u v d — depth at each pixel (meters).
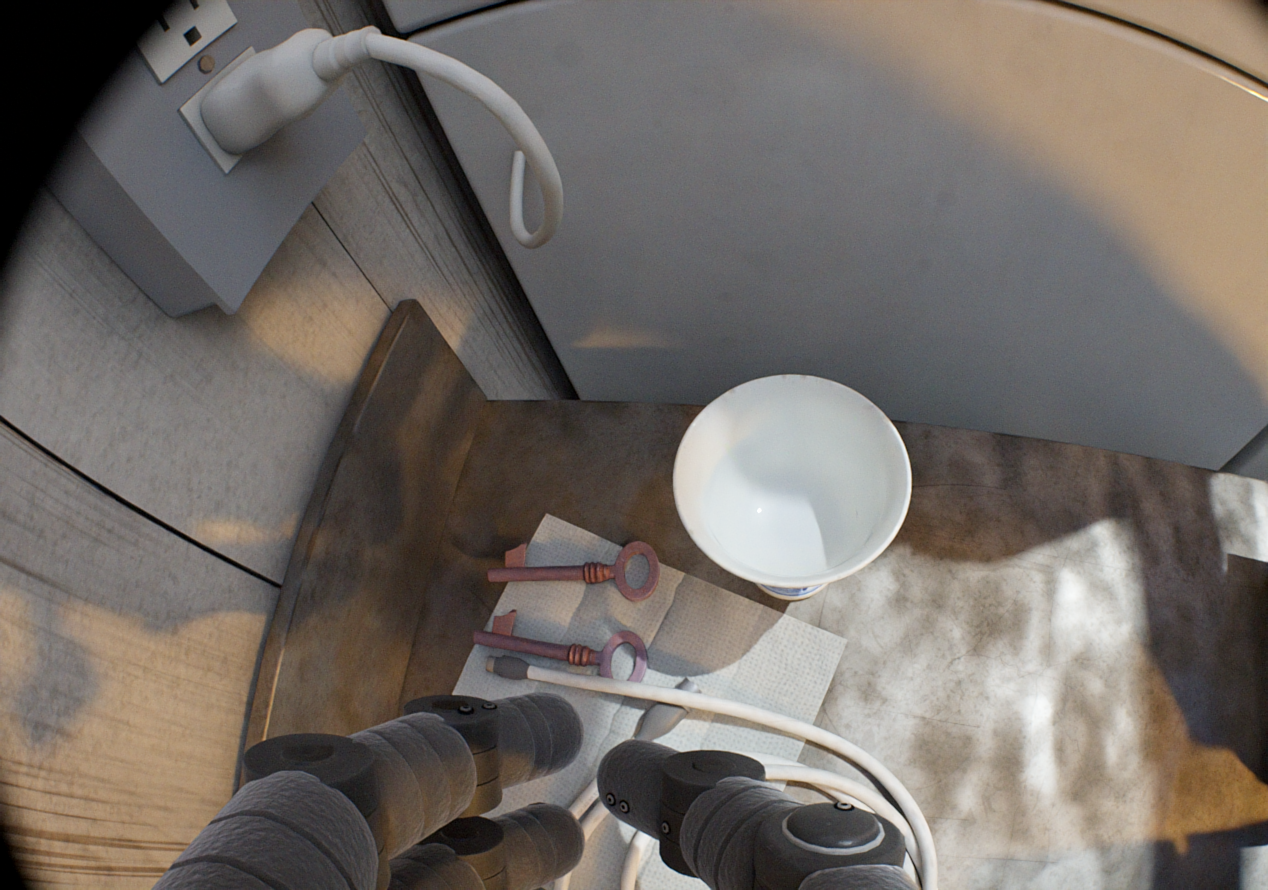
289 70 0.082
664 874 0.227
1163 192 0.185
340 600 0.221
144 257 0.098
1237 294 0.217
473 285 0.317
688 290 0.323
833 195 0.245
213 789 0.159
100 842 0.100
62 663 0.097
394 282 0.247
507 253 0.305
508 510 0.299
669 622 0.267
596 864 0.231
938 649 0.250
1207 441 0.341
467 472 0.311
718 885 0.105
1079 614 0.246
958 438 0.285
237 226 0.114
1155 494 0.262
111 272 0.098
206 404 0.152
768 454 0.239
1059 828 0.213
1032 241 0.240
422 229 0.258
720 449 0.222
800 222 0.264
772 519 0.242
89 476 0.106
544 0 0.159
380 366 0.231
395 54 0.090
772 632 0.260
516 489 0.303
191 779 0.148
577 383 0.428
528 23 0.167
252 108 0.088
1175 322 0.255
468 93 0.104
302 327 0.194
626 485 0.296
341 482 0.216
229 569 0.173
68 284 0.082
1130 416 0.344
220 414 0.160
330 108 0.131
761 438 0.233
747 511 0.241
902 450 0.196
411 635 0.275
